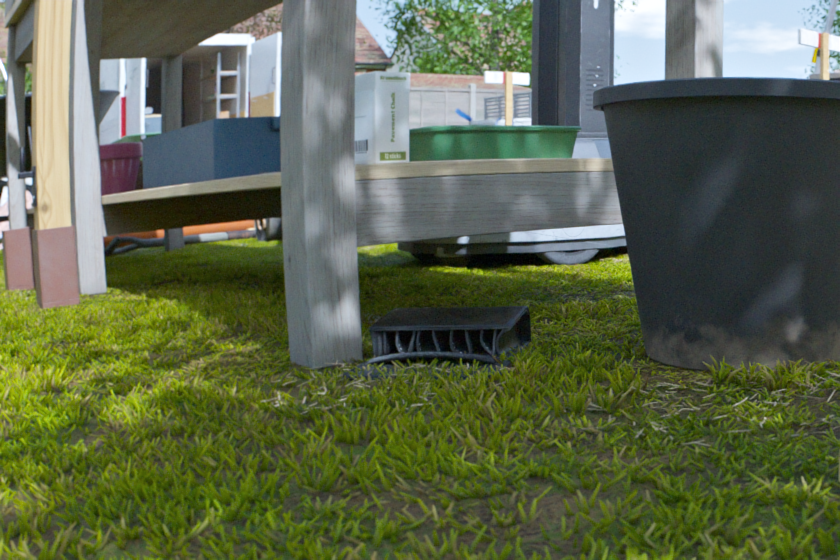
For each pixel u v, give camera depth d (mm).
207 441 617
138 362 917
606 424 697
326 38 842
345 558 447
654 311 913
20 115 2288
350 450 631
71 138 1575
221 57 11361
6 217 3192
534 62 2096
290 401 768
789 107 804
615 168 910
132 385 796
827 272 883
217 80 10704
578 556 465
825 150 833
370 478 564
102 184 1846
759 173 823
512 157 1265
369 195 932
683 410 757
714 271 859
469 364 911
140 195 1433
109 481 512
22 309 1439
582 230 1860
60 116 1412
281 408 732
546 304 1337
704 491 566
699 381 861
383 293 1454
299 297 895
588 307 1260
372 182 932
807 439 663
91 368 892
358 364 904
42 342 1068
